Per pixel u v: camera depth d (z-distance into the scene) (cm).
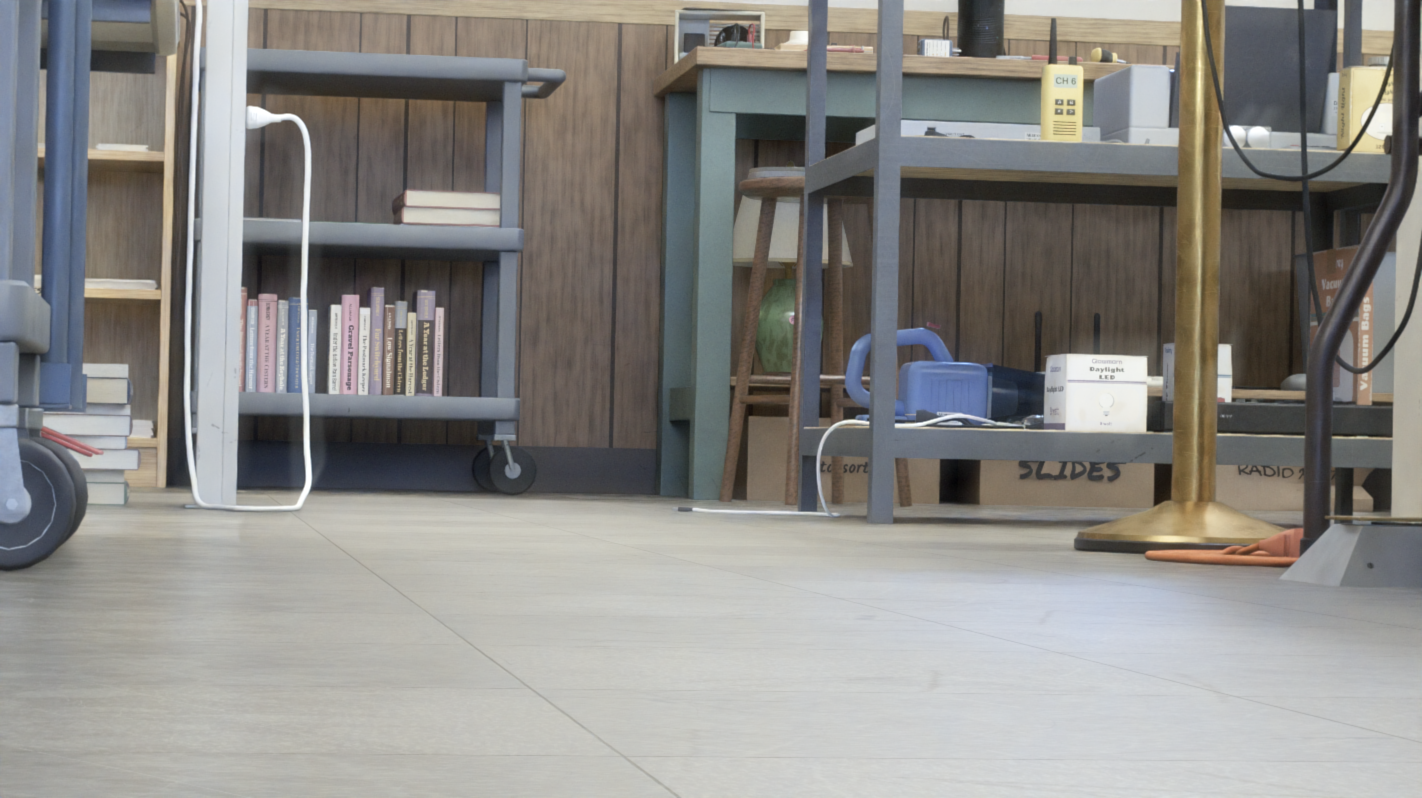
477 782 102.3
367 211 728.1
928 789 103.2
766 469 687.8
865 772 108.2
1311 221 561.1
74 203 344.5
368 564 281.9
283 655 160.5
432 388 684.3
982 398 534.1
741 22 740.6
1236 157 497.2
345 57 675.9
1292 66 522.6
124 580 240.1
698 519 490.2
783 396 641.8
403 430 728.8
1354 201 548.3
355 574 260.1
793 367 638.6
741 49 676.0
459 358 730.8
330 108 727.2
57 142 300.0
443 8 730.8
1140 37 754.3
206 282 490.6
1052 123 496.5
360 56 676.3
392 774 104.2
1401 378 358.2
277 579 247.6
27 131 287.1
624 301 736.4
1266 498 700.8
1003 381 538.2
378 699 134.4
